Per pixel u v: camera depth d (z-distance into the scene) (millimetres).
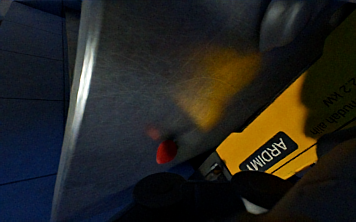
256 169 186
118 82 105
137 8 81
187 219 61
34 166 292
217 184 71
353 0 158
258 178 75
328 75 144
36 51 521
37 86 421
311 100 152
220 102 182
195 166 289
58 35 649
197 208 62
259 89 202
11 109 350
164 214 60
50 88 434
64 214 198
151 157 200
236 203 63
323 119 145
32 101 384
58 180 179
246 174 79
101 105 112
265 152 180
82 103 105
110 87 105
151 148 185
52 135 344
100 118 119
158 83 120
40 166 296
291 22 106
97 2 74
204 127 209
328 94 143
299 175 529
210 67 134
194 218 61
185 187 69
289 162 163
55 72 487
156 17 88
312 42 179
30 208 252
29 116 354
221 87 162
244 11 111
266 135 180
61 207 184
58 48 584
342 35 140
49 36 616
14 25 571
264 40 127
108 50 88
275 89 223
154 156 202
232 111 213
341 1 151
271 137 176
